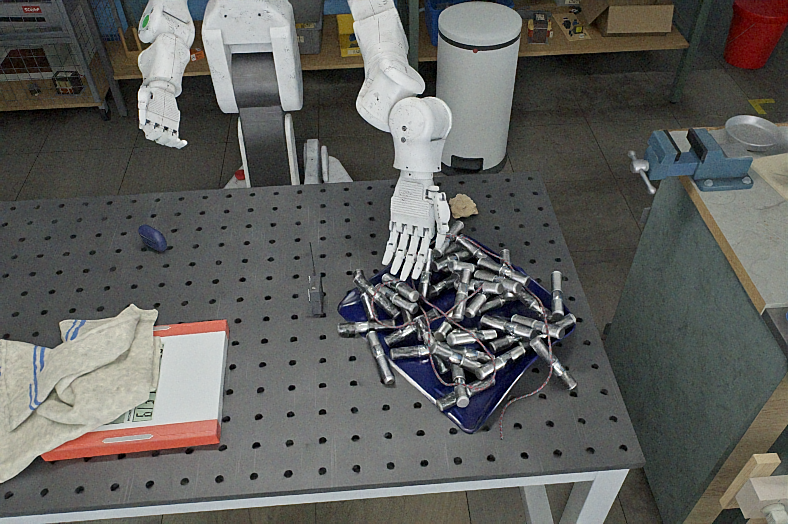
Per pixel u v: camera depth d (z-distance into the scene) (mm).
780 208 1293
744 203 1305
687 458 1501
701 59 3397
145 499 961
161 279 1265
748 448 1338
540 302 1135
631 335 1779
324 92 3217
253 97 1609
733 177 1342
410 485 988
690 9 3791
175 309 1212
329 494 1010
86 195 2693
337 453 1008
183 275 1271
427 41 2939
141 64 1442
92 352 1047
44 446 978
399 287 1170
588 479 1041
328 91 3223
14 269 1288
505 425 1038
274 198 1428
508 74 2484
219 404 1046
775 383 1171
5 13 2883
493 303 1174
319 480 978
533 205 1402
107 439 997
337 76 3320
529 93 3190
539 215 1380
